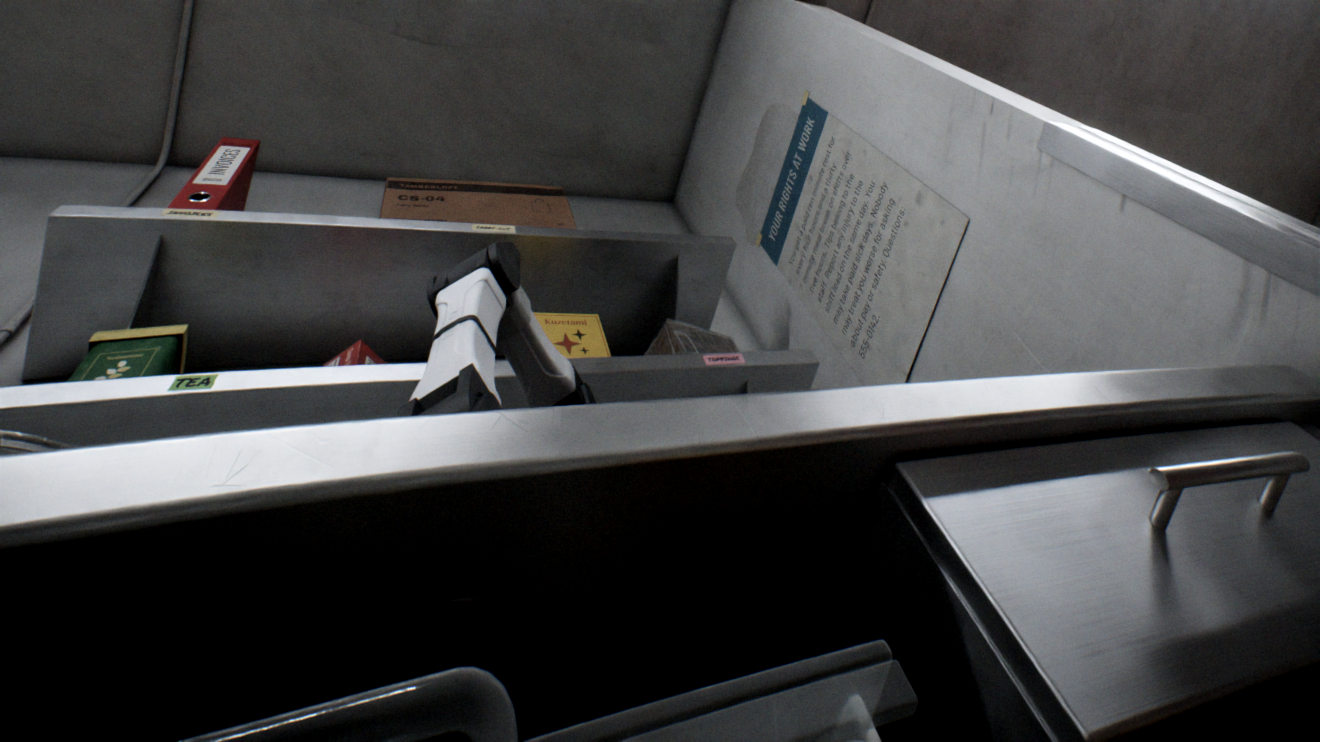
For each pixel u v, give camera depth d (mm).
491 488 319
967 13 2431
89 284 1007
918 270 1153
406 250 1171
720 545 387
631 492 352
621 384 969
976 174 1083
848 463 411
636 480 351
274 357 1135
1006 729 330
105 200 1438
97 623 267
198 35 1569
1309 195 3672
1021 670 329
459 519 316
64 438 716
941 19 2392
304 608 298
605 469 341
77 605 262
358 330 1177
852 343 1268
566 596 353
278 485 285
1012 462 450
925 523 392
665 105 2072
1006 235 1010
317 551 293
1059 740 310
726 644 411
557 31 1886
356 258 1142
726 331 1573
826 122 1488
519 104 1900
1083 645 340
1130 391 539
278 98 1666
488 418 345
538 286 1286
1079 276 895
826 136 1477
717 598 398
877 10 2277
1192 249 781
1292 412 617
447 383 531
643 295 1382
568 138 1982
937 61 1317
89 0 1478
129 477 275
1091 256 885
